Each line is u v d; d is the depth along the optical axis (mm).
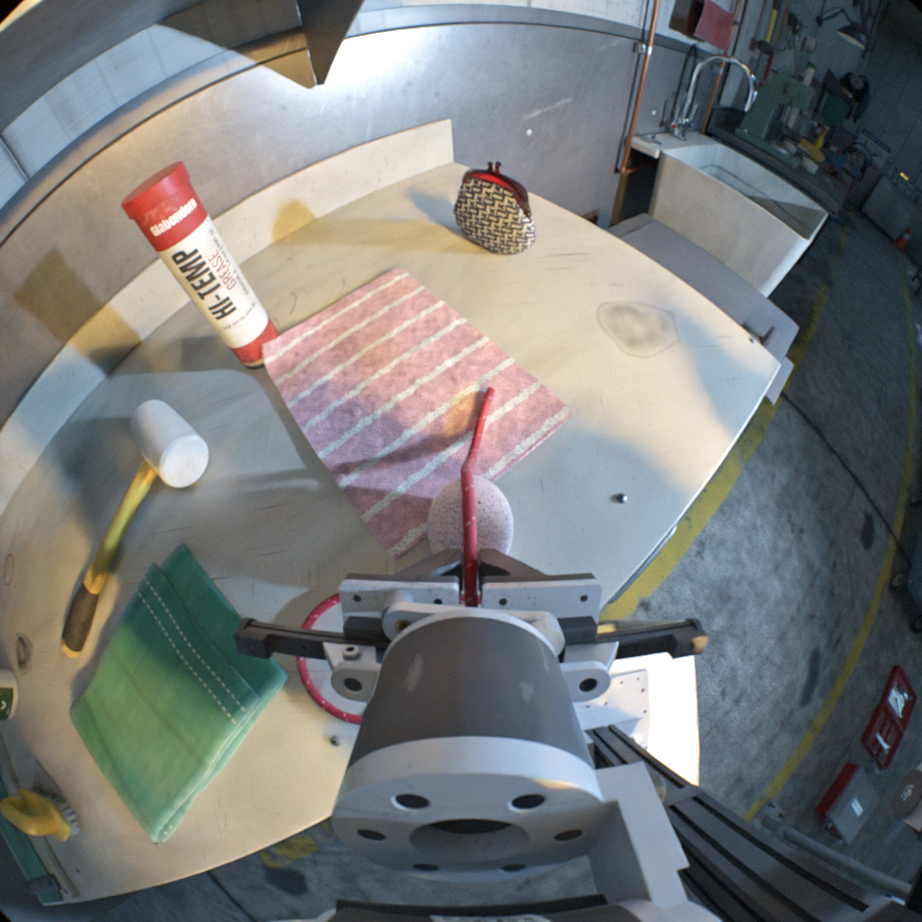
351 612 121
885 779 539
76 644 217
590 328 353
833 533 1086
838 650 893
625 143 752
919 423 1275
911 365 1480
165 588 246
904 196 1817
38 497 305
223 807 184
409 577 128
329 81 302
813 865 72
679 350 342
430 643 83
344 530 282
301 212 444
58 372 303
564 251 407
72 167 159
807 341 1503
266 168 361
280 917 570
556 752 51
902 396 1360
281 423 323
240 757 206
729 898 95
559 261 399
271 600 260
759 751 799
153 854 142
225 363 360
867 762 628
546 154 656
